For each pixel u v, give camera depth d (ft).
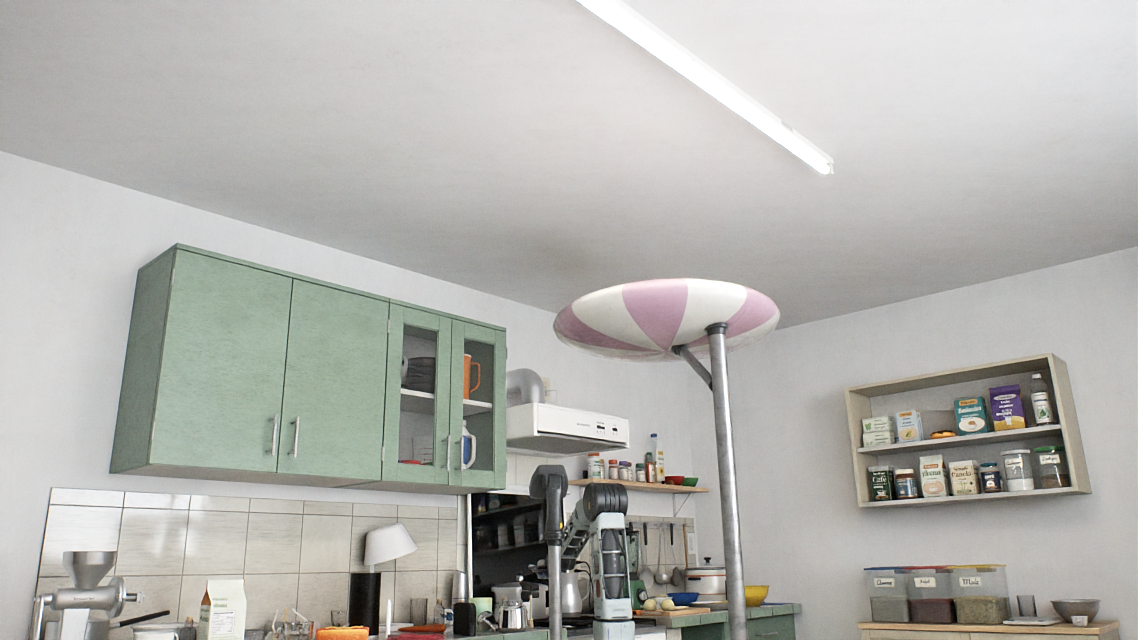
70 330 7.921
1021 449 11.384
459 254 10.704
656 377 14.990
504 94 7.088
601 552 7.445
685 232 10.149
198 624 7.281
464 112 7.356
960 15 6.148
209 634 6.505
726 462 6.106
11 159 7.848
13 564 7.153
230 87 6.878
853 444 12.289
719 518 14.584
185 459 7.458
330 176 8.495
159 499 8.164
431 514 10.592
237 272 8.239
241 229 9.514
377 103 7.178
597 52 6.531
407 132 7.672
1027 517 11.179
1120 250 11.037
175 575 8.121
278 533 9.011
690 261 11.132
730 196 9.171
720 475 6.114
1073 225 10.161
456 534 10.819
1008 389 11.216
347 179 8.570
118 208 8.515
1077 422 10.938
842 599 12.745
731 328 6.543
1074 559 10.686
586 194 9.048
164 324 7.644
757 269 11.492
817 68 6.799
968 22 6.231
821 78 6.942
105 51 6.346
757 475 14.231
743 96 7.082
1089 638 9.396
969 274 11.875
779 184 8.901
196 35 6.191
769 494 13.996
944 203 9.457
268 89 6.923
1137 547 10.230
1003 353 11.831
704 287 6.115
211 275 8.028
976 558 11.524
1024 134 7.922
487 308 12.193
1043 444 11.202
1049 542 10.930
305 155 8.050
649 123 7.609
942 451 12.127
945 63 6.753
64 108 7.111
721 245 10.591
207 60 6.502
